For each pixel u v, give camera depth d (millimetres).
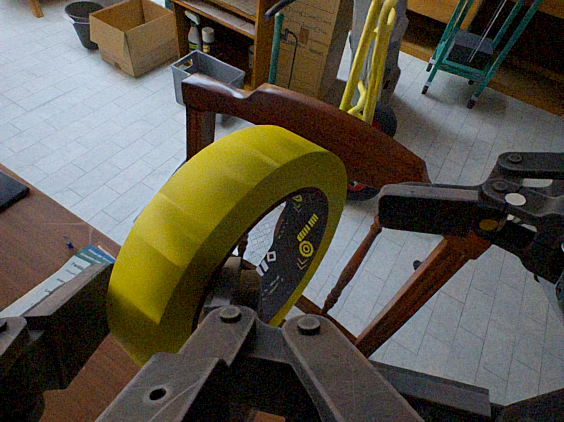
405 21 1810
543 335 1369
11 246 503
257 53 1787
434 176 1834
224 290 100
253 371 79
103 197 1472
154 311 100
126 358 436
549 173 142
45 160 1547
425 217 152
